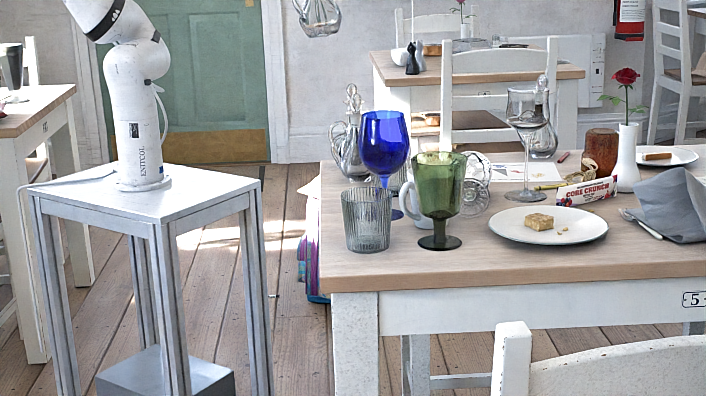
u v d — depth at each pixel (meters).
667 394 0.880
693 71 4.539
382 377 2.569
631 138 1.685
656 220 1.495
